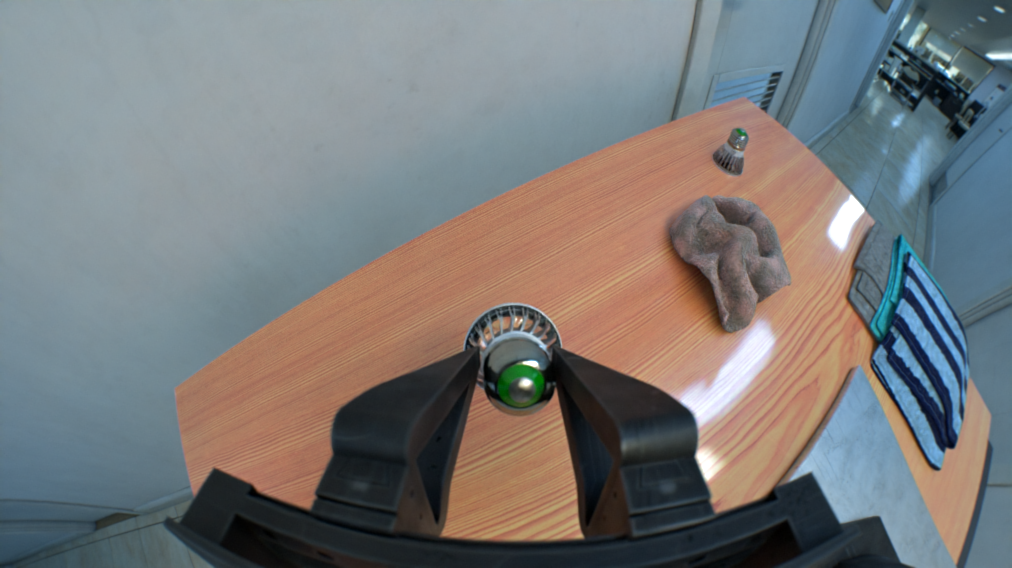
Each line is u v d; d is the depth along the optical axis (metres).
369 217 0.436
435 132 0.387
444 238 0.356
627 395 0.081
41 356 0.166
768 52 0.620
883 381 0.198
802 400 0.225
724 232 0.271
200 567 0.672
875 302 0.233
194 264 0.316
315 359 0.302
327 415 0.273
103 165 0.155
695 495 0.053
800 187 0.353
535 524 0.217
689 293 0.298
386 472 0.064
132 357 0.320
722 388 0.249
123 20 0.088
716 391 0.249
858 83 1.292
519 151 0.481
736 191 0.355
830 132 1.627
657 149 0.399
